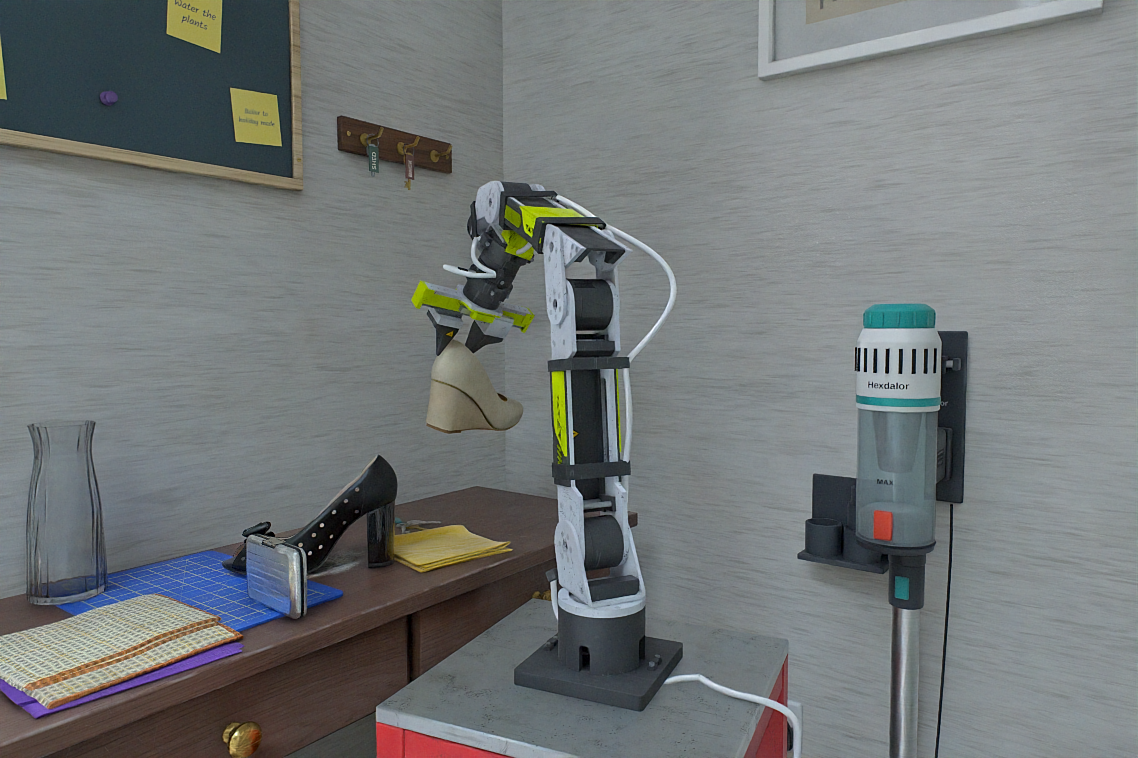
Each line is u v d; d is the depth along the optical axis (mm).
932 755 1173
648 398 1441
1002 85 1075
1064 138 1035
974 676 1133
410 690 795
